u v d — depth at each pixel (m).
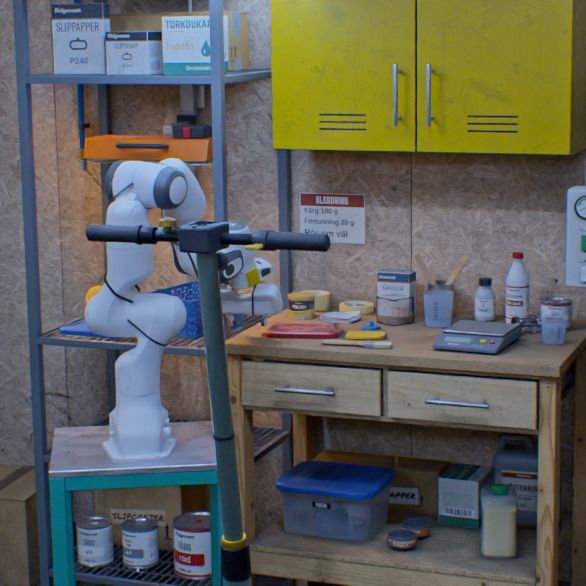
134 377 3.791
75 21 4.414
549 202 4.416
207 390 4.926
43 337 4.512
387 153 4.567
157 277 4.920
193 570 4.544
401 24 4.186
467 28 4.122
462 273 4.548
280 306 4.184
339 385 4.108
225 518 2.980
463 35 4.129
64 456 3.786
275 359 4.183
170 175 3.685
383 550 4.249
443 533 4.378
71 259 5.024
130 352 3.813
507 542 4.152
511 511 4.141
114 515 4.839
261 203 4.743
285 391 4.121
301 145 4.353
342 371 4.098
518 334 4.170
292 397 4.165
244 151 4.734
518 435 4.428
